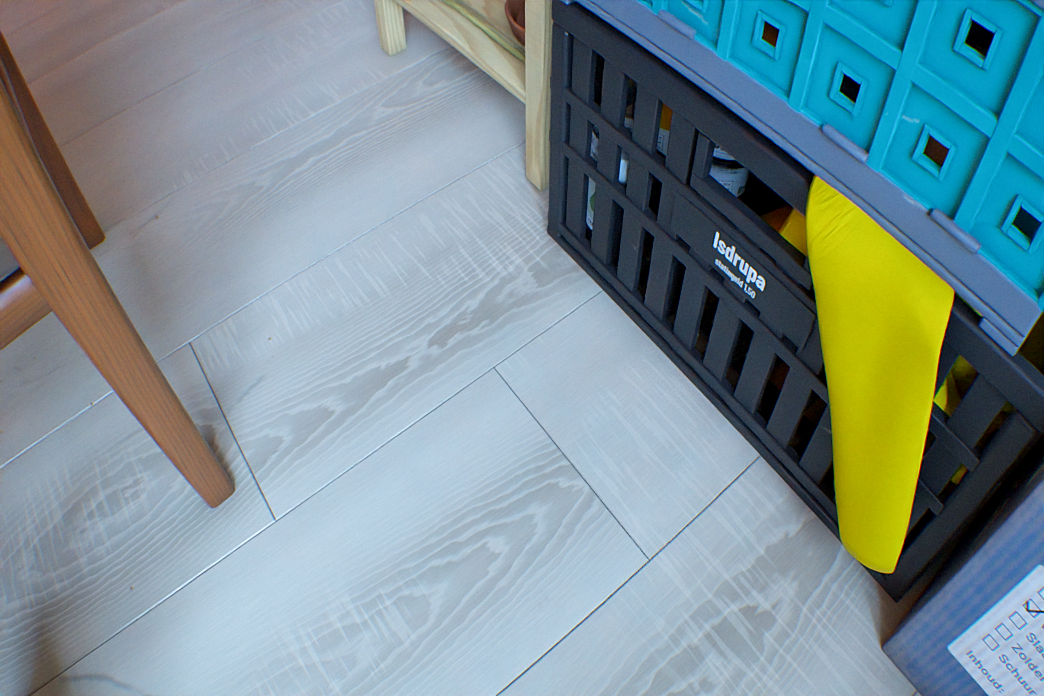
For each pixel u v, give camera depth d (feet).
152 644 1.942
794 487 2.183
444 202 2.933
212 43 3.702
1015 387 1.360
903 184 1.425
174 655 1.927
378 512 2.186
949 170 1.326
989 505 1.909
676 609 2.005
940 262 1.418
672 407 2.380
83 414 2.385
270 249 2.808
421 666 1.927
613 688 1.887
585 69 2.177
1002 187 1.239
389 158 3.095
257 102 3.366
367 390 2.433
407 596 2.039
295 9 3.858
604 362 2.484
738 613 1.991
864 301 1.531
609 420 2.357
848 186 1.544
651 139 2.069
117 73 3.600
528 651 1.949
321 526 2.160
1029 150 1.143
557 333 2.555
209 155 3.153
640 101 2.033
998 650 1.497
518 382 2.444
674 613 1.999
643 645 1.951
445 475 2.254
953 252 1.379
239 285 2.706
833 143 1.526
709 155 1.905
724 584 2.041
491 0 3.135
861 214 1.535
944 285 1.428
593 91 2.228
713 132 1.829
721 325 2.176
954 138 1.285
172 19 3.889
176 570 2.073
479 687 1.895
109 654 1.919
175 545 2.118
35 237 1.334
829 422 1.941
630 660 1.929
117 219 2.940
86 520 2.158
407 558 2.104
